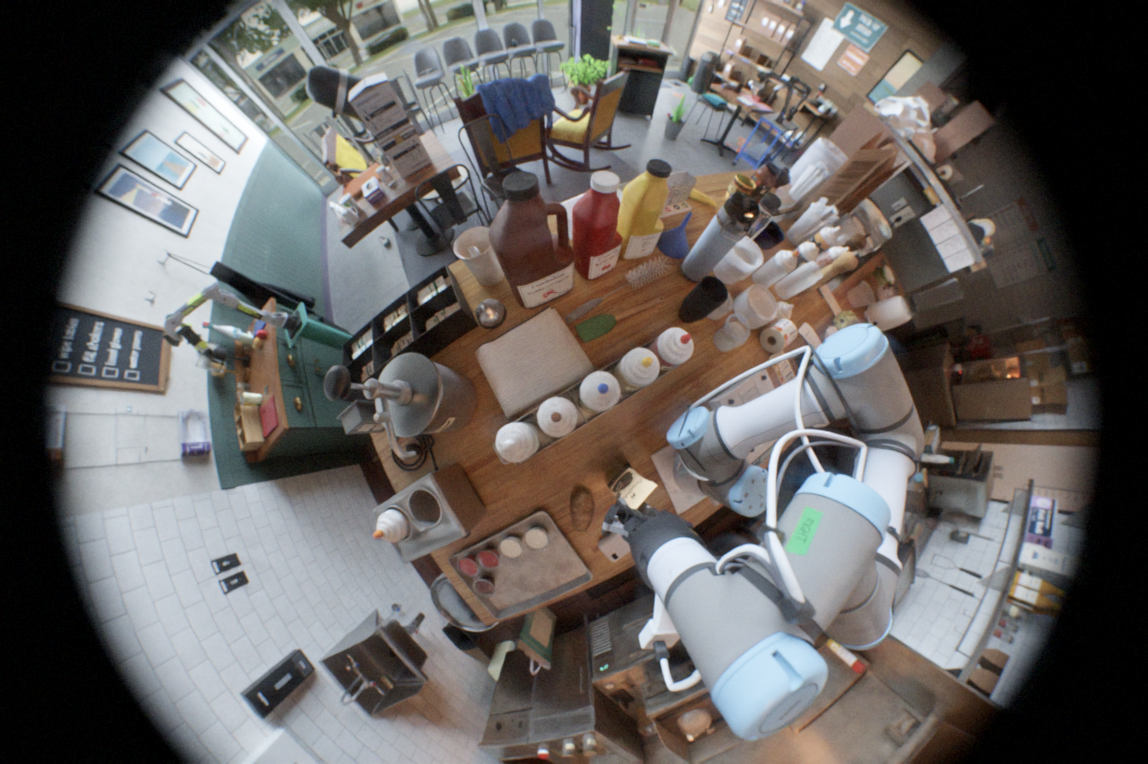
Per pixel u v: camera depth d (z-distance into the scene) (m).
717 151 1.831
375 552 1.107
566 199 1.697
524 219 0.273
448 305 0.501
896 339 1.667
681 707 0.555
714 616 0.087
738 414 0.258
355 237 0.933
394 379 0.332
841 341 0.141
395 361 0.335
